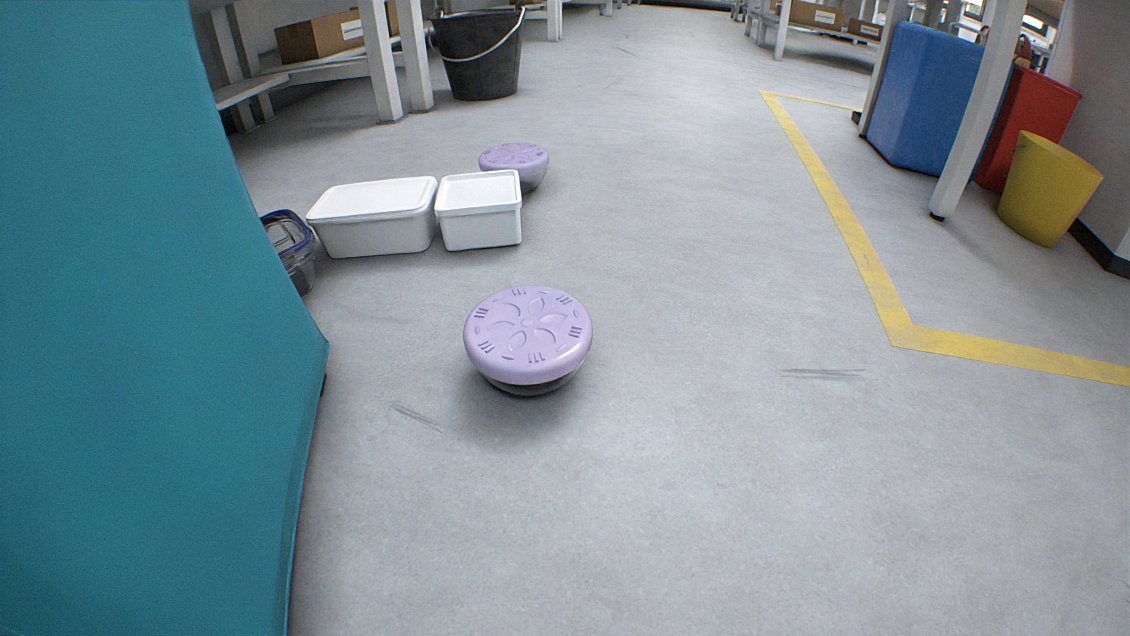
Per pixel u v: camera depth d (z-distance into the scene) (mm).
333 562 293
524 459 369
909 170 904
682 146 922
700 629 259
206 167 225
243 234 271
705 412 402
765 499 332
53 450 98
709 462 362
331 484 345
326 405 410
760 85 1490
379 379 436
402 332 489
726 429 386
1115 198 553
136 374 154
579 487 348
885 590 260
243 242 271
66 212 115
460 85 1215
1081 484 282
